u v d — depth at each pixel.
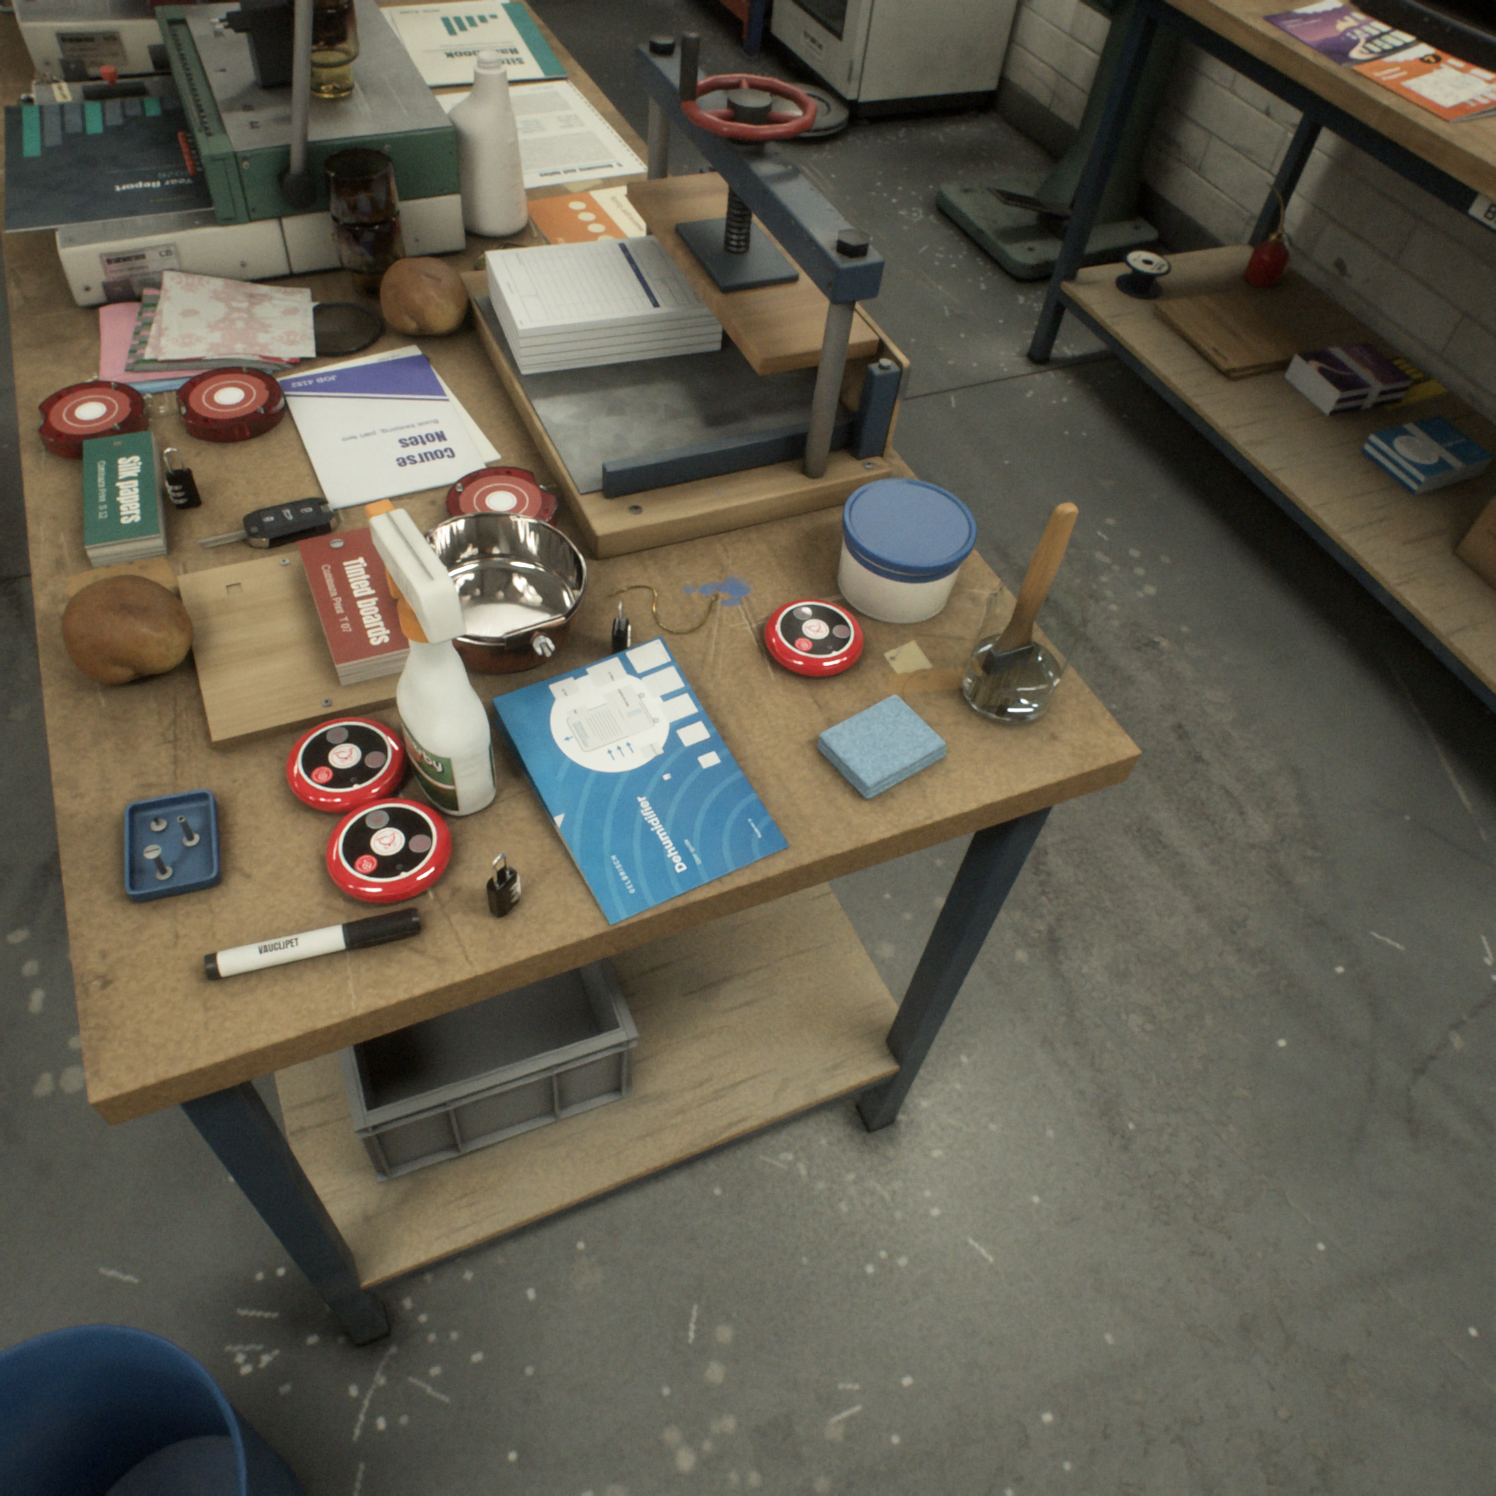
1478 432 2.448
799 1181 1.554
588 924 0.805
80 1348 1.029
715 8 4.196
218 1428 1.280
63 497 1.035
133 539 0.975
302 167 1.173
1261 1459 1.384
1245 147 2.958
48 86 1.379
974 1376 1.421
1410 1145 1.655
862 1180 1.562
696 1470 1.333
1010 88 3.710
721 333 1.192
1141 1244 1.538
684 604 1.014
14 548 2.176
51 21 1.493
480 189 1.323
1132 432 2.712
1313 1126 1.662
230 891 0.799
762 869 0.846
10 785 1.843
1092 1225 1.549
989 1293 1.484
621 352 1.169
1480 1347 1.487
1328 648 2.301
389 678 0.916
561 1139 1.342
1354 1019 1.778
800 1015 1.464
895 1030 1.413
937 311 2.980
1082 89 3.425
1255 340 2.552
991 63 3.634
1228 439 2.363
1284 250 2.671
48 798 1.834
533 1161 1.324
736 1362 1.410
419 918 0.786
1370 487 2.283
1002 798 0.908
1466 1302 1.521
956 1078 1.664
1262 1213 1.577
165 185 1.248
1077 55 3.402
